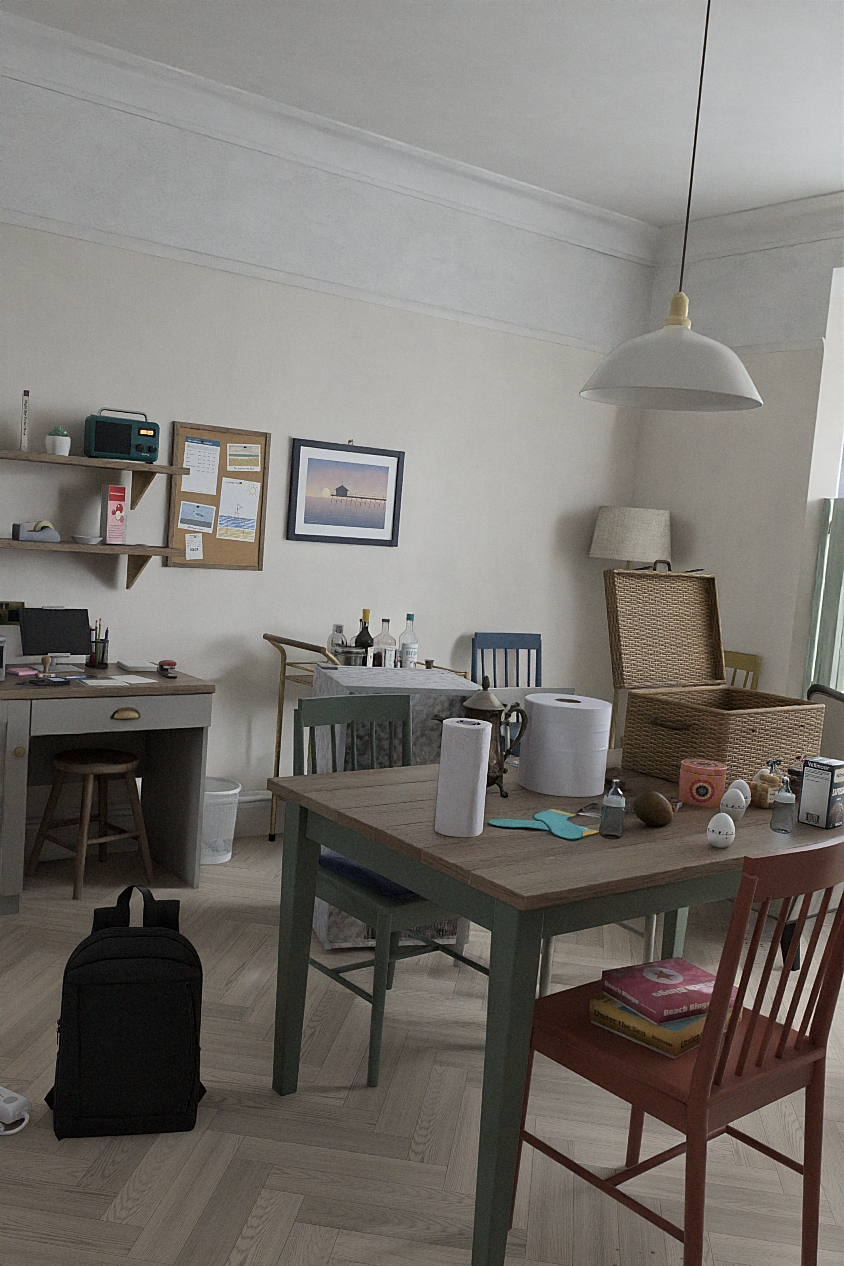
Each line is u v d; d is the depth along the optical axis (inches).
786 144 169.90
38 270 156.93
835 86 147.41
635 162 183.45
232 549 179.83
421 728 140.74
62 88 155.13
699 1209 74.86
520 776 109.30
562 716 105.70
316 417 186.47
